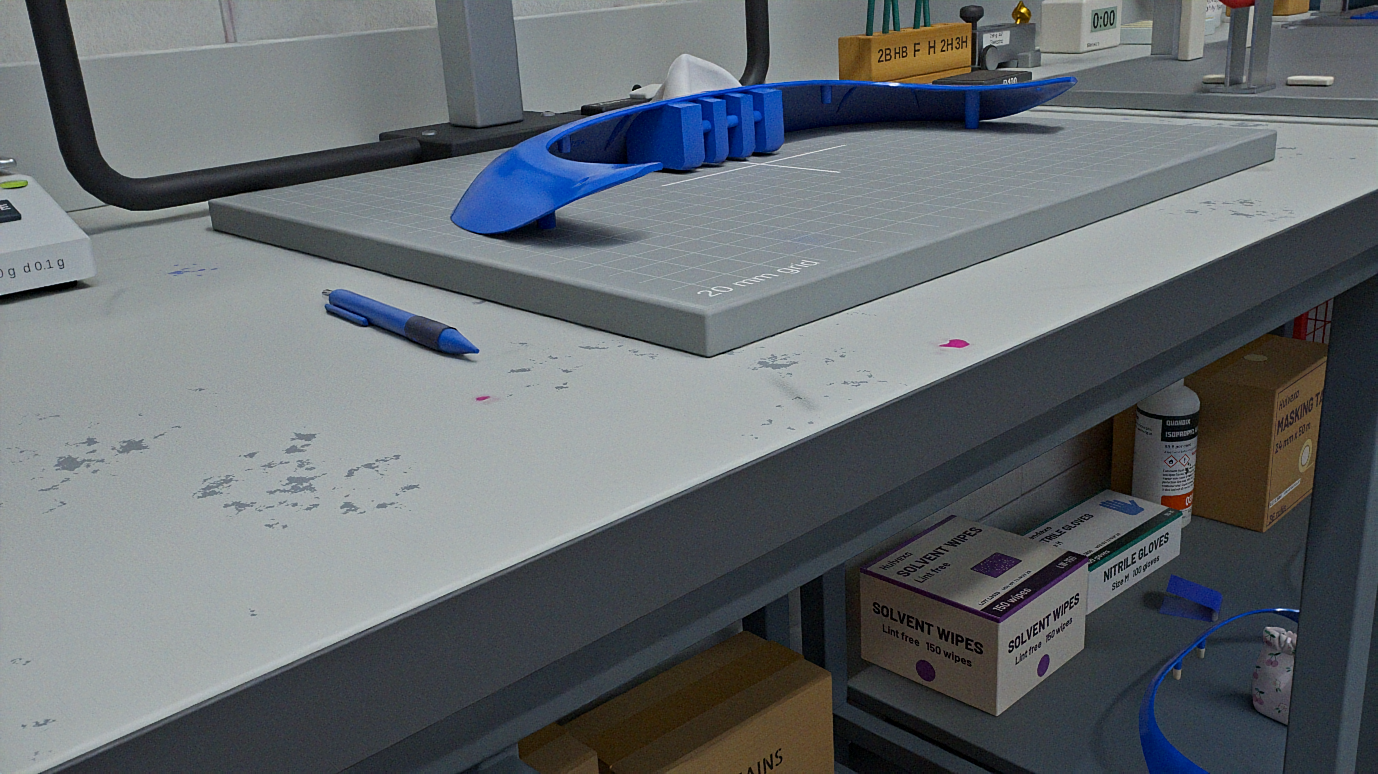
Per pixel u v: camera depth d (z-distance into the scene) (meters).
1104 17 1.548
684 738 1.213
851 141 0.862
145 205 0.804
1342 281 0.803
